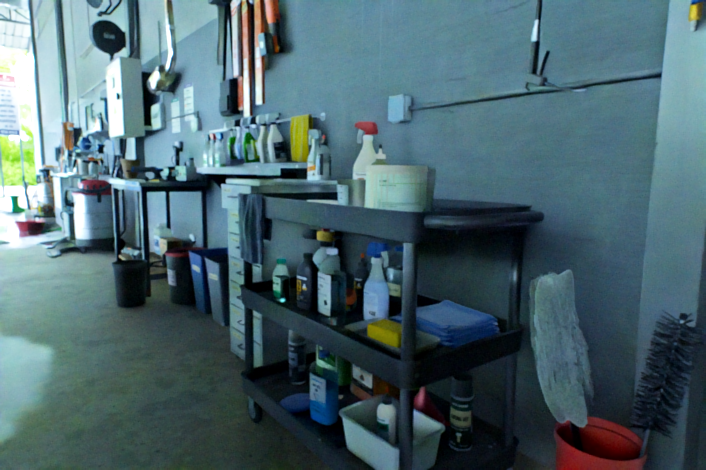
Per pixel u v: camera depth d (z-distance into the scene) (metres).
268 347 2.162
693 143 1.095
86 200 5.284
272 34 2.672
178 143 4.177
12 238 6.413
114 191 4.209
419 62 1.884
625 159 1.304
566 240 1.452
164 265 3.760
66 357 2.414
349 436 1.350
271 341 2.168
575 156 1.412
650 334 1.192
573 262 1.439
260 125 2.779
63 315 3.098
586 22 1.364
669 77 1.124
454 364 1.146
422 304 1.637
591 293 1.402
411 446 1.102
